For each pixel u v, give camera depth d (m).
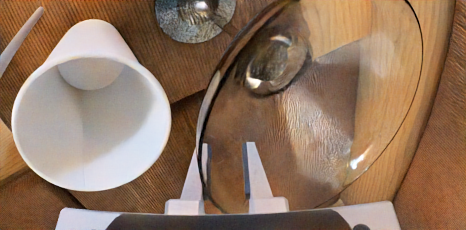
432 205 0.275
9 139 0.417
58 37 0.200
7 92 0.206
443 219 0.257
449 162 0.229
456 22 0.163
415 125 0.311
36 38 0.190
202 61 0.275
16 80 0.203
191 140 0.328
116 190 0.333
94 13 0.201
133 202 0.358
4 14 0.165
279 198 0.099
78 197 0.321
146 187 0.348
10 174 0.297
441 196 0.254
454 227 0.237
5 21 0.168
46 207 0.304
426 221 0.293
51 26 0.191
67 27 0.198
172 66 0.266
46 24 0.188
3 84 0.199
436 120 0.233
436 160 0.250
